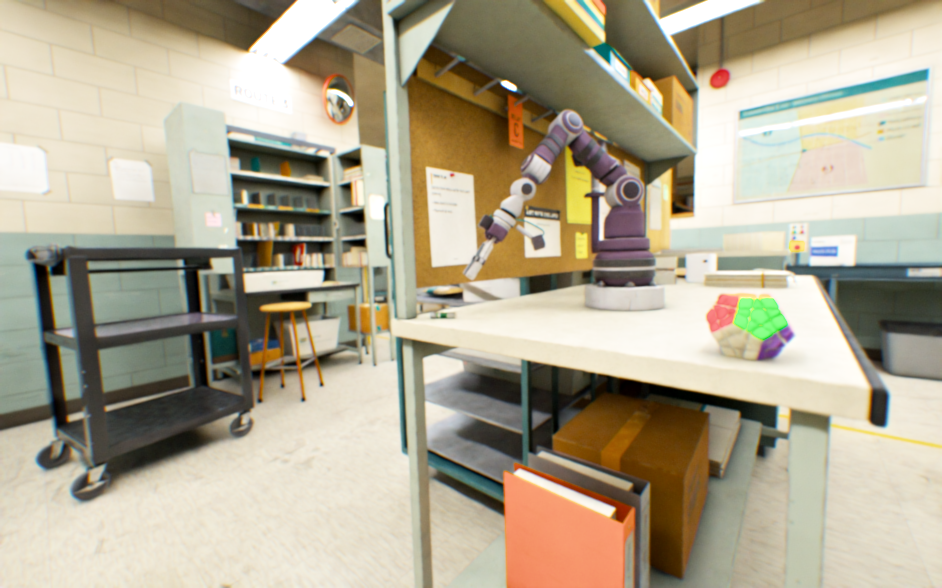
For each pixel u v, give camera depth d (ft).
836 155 10.503
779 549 3.986
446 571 3.832
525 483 2.657
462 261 2.901
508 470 4.504
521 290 3.824
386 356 12.332
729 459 4.558
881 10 9.740
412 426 2.524
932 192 9.452
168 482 5.546
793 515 1.243
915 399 7.707
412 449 2.545
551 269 3.972
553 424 4.400
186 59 9.576
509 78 3.132
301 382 8.584
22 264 7.658
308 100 11.971
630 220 2.628
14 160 7.532
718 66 12.070
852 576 3.635
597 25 2.661
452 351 4.867
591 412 4.000
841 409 1.109
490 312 2.687
